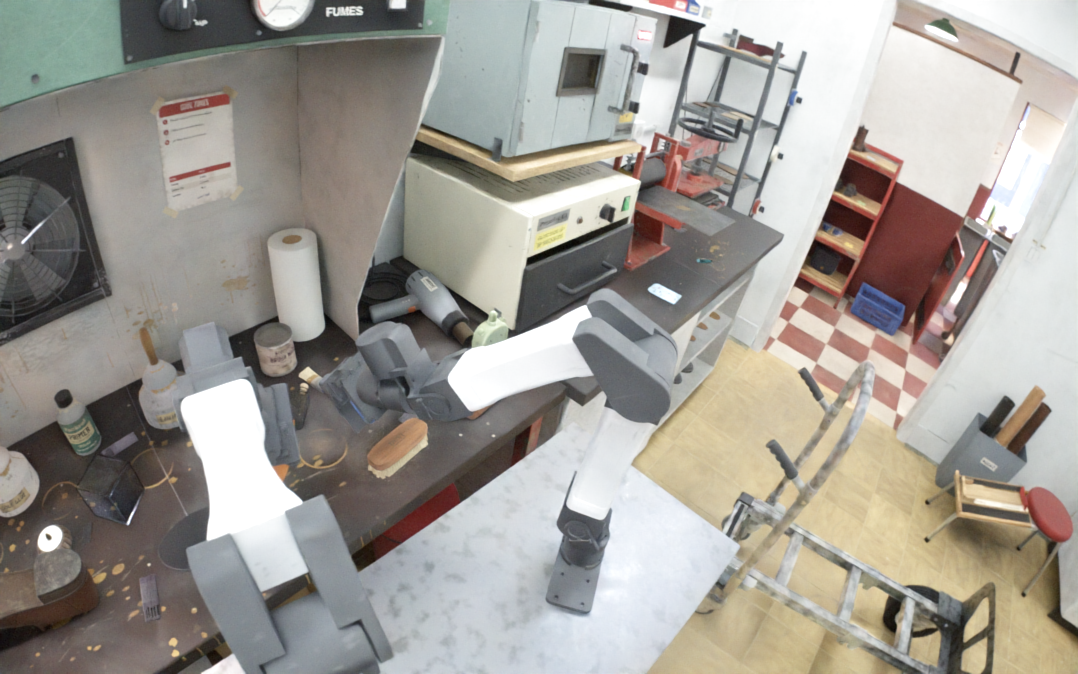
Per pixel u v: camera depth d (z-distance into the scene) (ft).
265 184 3.106
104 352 2.642
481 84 3.213
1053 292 5.677
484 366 1.935
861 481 7.384
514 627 2.212
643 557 2.616
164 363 2.652
